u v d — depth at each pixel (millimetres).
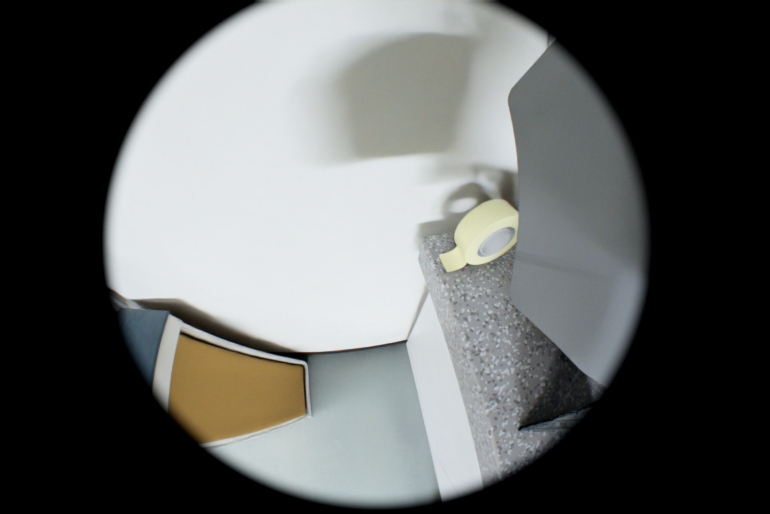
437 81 87
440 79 86
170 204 107
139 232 111
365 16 51
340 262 224
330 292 283
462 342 99
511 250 142
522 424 52
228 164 104
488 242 132
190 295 238
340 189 145
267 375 480
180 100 54
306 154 116
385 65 78
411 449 471
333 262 221
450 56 73
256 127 91
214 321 355
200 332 275
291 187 134
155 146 66
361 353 835
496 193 174
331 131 107
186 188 104
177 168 88
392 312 414
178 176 93
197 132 77
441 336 228
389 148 124
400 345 851
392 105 99
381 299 337
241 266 198
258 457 382
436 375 271
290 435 512
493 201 106
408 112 104
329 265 225
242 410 293
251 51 52
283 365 599
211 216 133
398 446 488
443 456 226
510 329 97
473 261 129
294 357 818
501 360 85
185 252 157
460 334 102
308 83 79
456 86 90
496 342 93
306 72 73
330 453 463
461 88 91
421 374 431
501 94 92
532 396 62
